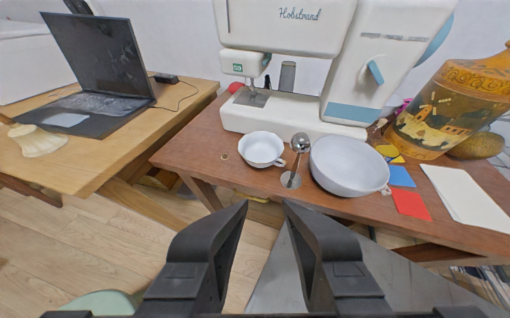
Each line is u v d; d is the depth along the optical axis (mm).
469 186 321
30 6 684
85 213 949
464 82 264
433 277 251
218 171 330
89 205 985
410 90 531
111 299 370
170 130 513
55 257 789
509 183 335
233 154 367
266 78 494
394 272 254
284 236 287
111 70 481
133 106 472
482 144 324
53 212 946
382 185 237
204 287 56
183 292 50
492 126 546
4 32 452
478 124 286
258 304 222
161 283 53
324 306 57
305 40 254
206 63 661
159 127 433
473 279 786
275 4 230
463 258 342
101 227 896
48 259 782
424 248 431
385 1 186
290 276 245
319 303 62
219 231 70
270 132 380
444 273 800
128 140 389
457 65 275
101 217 935
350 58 237
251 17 250
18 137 316
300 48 264
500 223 267
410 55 215
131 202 419
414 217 274
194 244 62
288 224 116
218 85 681
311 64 554
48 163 329
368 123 312
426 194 308
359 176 312
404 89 534
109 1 578
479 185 329
